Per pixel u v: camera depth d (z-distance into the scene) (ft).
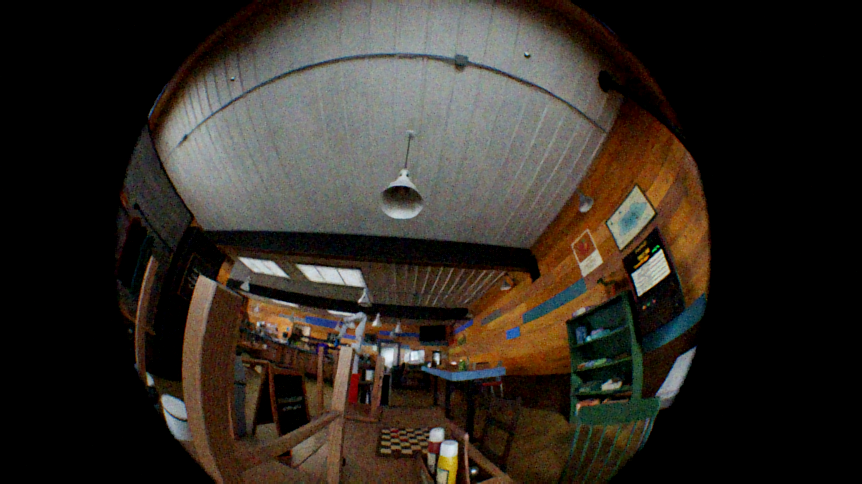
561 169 5.887
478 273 14.360
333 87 4.010
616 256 4.235
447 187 7.688
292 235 10.339
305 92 3.944
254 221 9.610
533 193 7.346
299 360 16.469
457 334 25.493
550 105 3.771
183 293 2.988
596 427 1.921
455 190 7.796
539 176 6.496
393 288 17.612
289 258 13.726
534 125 4.655
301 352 18.203
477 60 3.166
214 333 0.203
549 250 8.955
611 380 2.878
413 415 3.330
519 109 4.308
